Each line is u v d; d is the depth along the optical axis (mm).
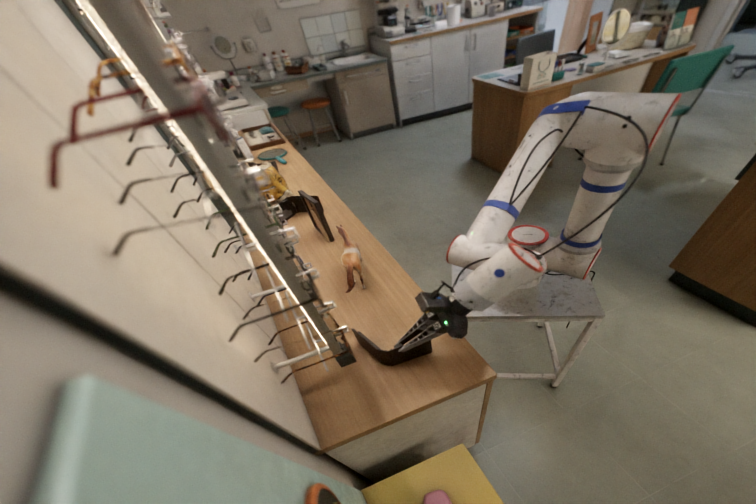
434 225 2560
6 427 183
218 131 287
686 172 2719
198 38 3212
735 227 1532
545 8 6816
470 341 1780
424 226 2563
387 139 3859
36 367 216
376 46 3645
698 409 1420
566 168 2972
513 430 1434
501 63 3963
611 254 2139
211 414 384
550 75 2344
